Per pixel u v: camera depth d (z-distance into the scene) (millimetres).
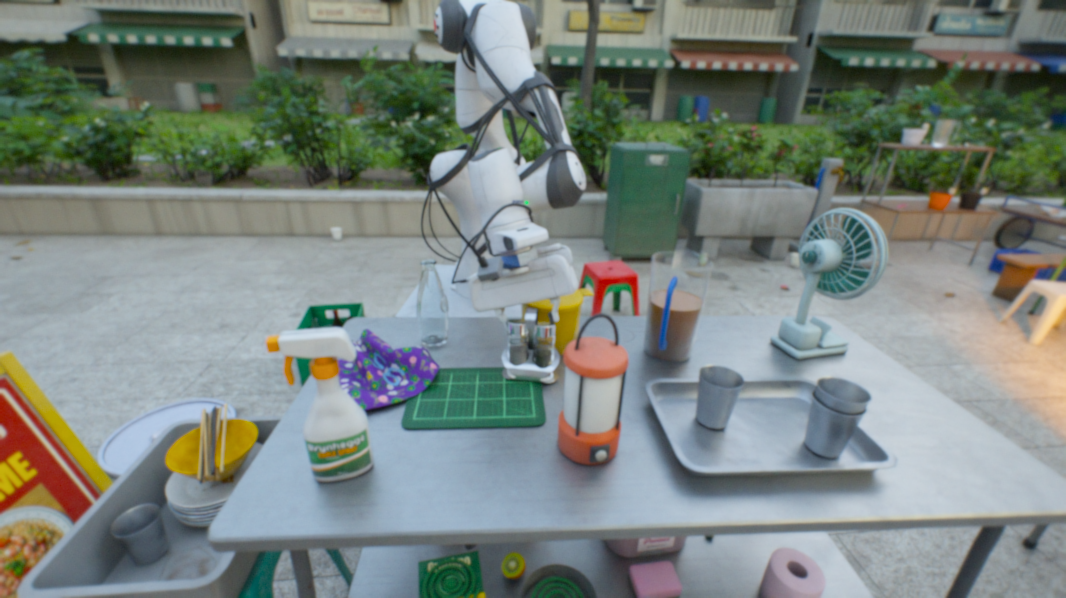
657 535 598
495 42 854
